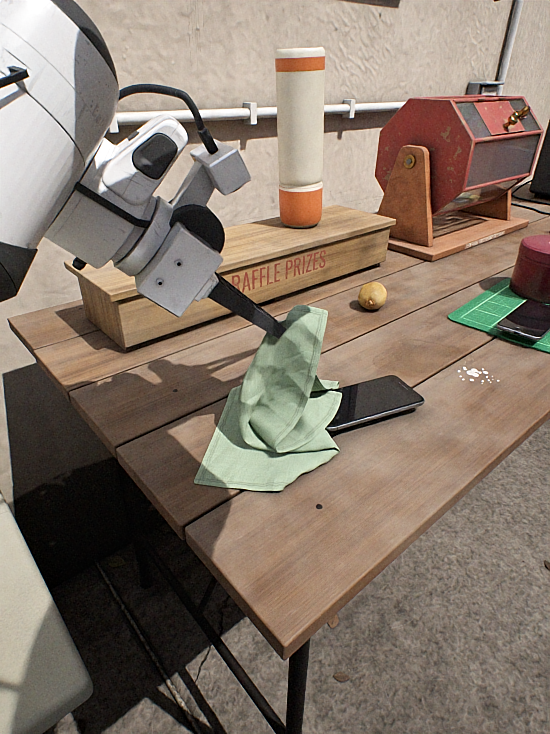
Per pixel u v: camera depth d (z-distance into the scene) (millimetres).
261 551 403
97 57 244
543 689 989
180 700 966
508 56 1493
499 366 666
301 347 481
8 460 968
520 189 1726
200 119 349
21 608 359
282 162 842
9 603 362
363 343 720
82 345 707
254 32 939
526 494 1446
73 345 706
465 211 1356
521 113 1085
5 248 234
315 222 896
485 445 522
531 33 1564
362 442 524
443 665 1025
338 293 892
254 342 720
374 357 684
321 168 854
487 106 1034
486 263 1036
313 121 796
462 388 618
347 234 883
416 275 970
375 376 640
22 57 219
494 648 1057
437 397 600
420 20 1217
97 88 250
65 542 1154
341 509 443
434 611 1127
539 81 1721
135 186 339
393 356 687
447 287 916
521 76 1631
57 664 325
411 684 992
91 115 253
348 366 662
